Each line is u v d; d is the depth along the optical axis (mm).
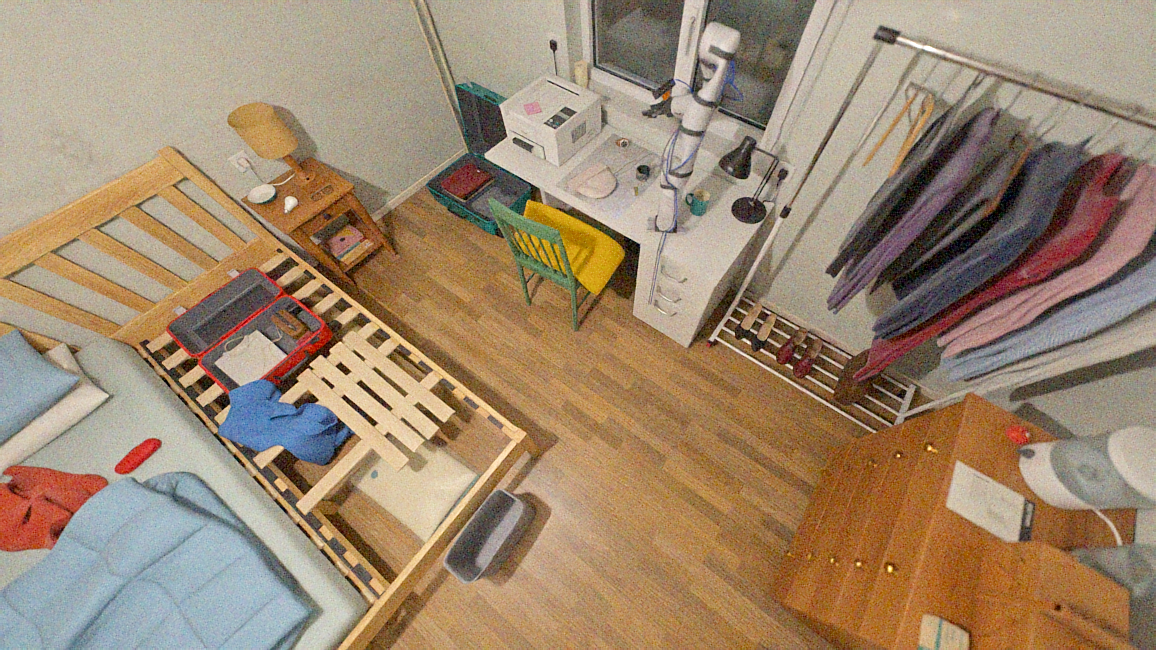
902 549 1072
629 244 2470
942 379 2051
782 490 1947
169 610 1205
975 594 911
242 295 2091
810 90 1426
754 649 1650
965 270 1068
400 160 2654
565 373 2221
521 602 1714
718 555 1810
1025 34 1031
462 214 2690
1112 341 996
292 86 1967
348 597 1382
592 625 1680
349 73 2139
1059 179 937
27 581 1179
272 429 1763
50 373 1494
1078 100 863
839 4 1292
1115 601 803
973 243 1251
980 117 1059
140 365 1792
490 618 1686
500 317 2387
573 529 1851
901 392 2144
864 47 1246
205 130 1794
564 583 1750
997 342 1261
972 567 968
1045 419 1479
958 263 1142
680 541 1835
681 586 1751
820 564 1401
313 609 1267
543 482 1947
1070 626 782
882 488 1330
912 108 1288
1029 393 1625
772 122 1685
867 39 1227
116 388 1676
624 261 2602
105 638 1169
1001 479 1067
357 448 1737
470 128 2750
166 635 1176
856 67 1296
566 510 1889
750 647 1653
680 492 1935
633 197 1850
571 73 2035
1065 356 1098
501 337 2323
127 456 1508
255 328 1931
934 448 1204
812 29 1366
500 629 1668
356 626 1357
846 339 2253
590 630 1672
